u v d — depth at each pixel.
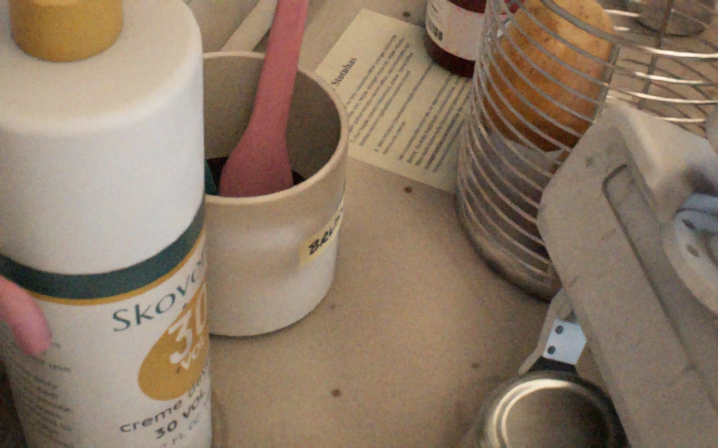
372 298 0.576
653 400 0.394
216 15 0.678
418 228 0.615
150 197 0.359
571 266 0.466
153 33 0.359
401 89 0.701
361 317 0.566
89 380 0.402
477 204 0.589
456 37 0.695
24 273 0.369
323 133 0.566
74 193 0.344
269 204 0.494
